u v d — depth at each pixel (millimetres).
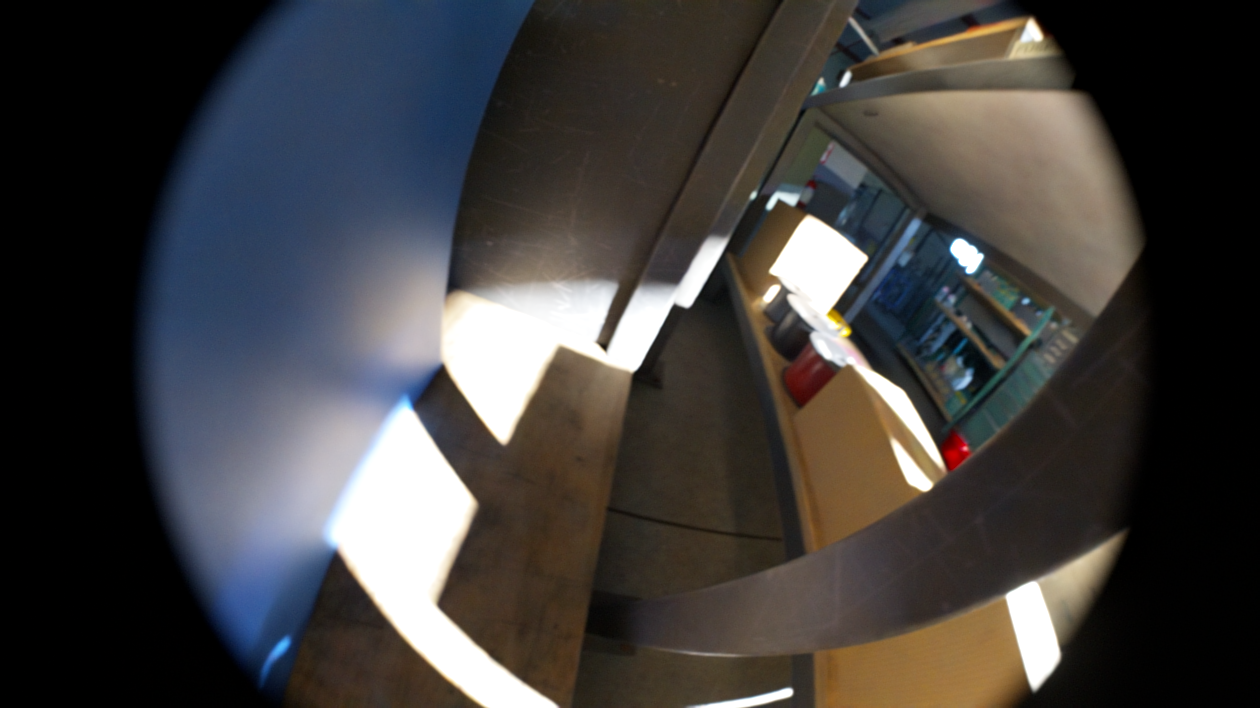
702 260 566
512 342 395
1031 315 1139
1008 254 472
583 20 192
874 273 1063
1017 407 953
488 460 269
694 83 237
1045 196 178
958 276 1766
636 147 289
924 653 103
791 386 528
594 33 204
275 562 60
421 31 63
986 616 76
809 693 159
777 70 201
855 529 274
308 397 102
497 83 238
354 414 155
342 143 68
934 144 403
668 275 364
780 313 746
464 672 117
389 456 217
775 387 535
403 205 140
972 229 601
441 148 145
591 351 448
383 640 103
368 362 162
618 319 433
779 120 384
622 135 282
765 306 793
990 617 72
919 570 51
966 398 1475
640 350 439
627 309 400
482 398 316
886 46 2144
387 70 65
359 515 164
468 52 103
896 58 374
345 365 135
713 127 254
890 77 303
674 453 620
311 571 91
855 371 375
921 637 117
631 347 437
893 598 53
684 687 270
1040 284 357
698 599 147
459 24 79
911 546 59
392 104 83
